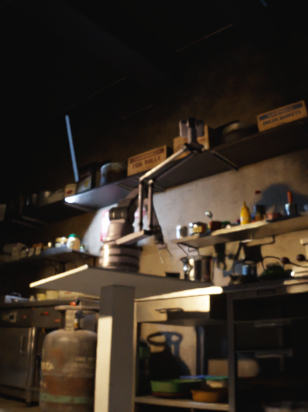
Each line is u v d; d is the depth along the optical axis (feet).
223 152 8.673
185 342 8.509
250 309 7.150
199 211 9.640
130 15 10.617
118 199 11.340
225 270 7.892
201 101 10.990
